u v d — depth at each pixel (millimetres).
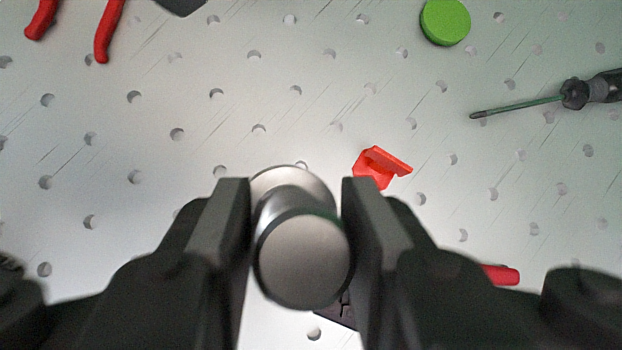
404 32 390
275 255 70
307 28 379
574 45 409
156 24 363
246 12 375
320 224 71
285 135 360
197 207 85
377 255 62
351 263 72
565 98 379
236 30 371
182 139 361
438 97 383
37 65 345
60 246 324
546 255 369
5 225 333
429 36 383
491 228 368
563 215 378
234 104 359
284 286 70
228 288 63
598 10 419
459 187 371
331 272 71
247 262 89
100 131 342
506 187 376
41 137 336
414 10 395
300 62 373
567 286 51
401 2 394
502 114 387
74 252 325
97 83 349
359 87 375
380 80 379
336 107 370
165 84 355
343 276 72
